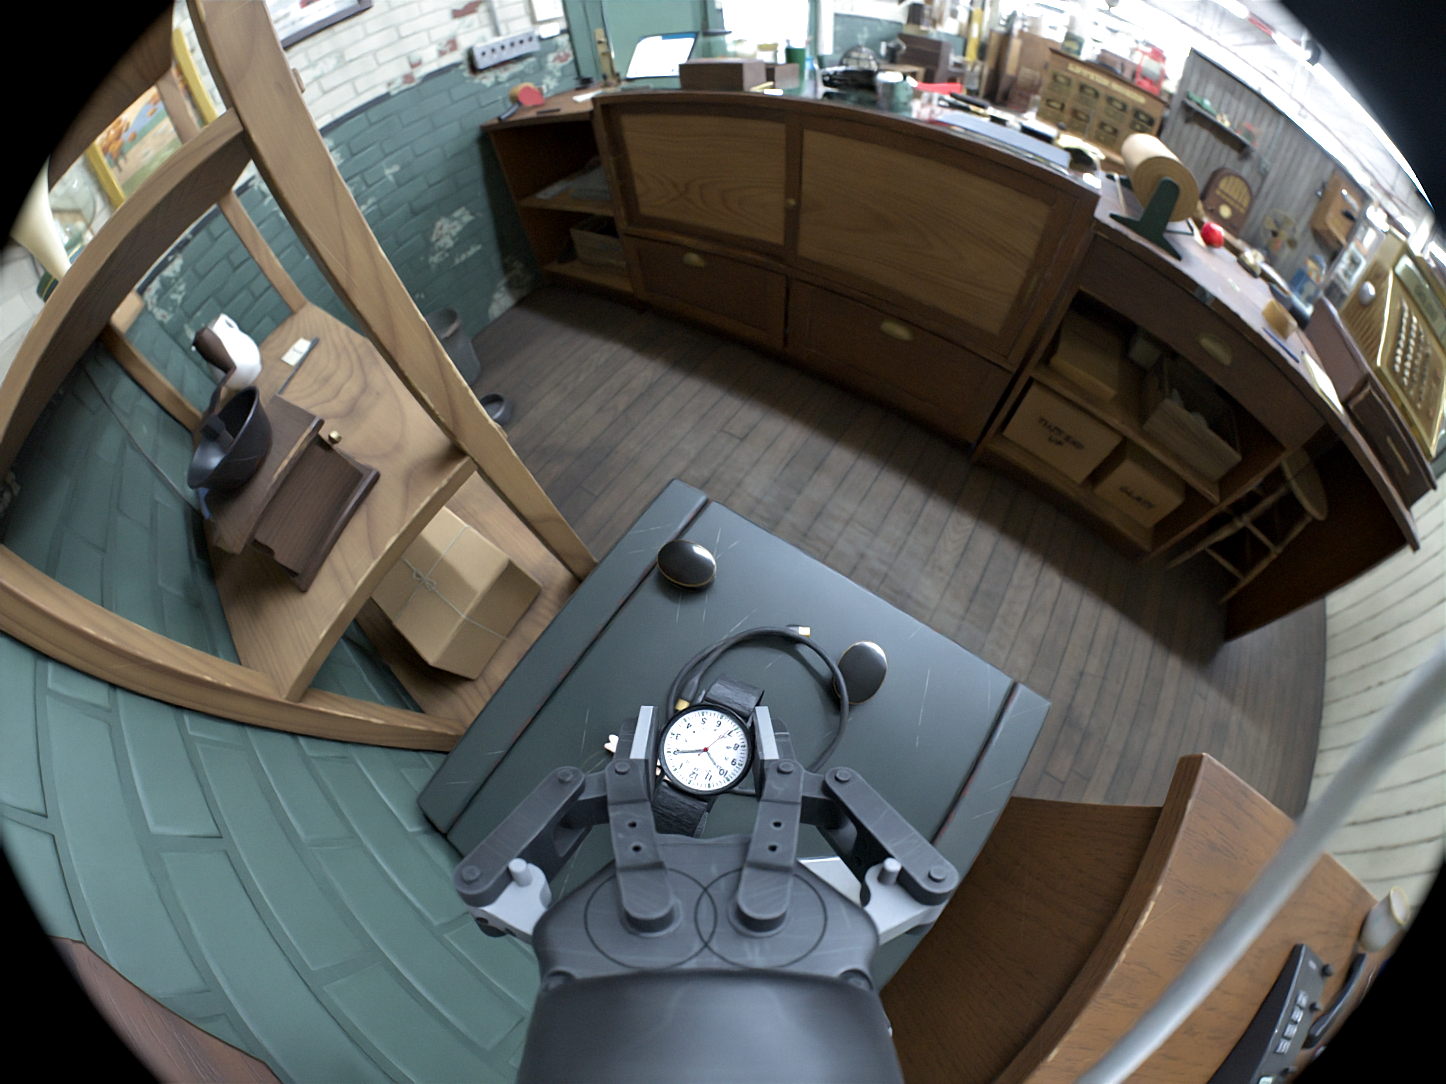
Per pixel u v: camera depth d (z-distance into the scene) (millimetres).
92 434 190
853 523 1308
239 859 147
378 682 607
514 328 1829
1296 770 724
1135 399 936
